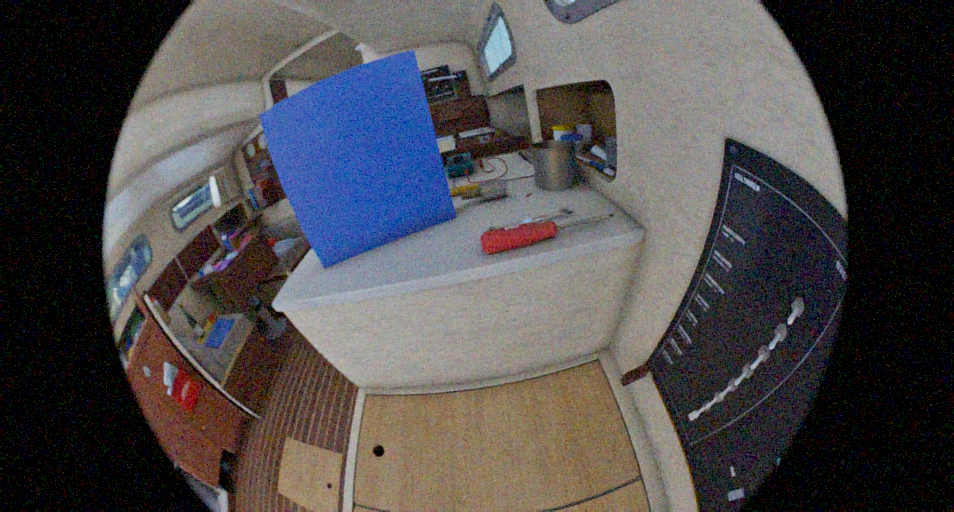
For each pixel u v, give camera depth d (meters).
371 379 0.460
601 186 0.393
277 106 0.226
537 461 0.295
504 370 0.456
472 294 0.326
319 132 0.277
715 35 0.055
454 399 0.443
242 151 1.285
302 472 0.500
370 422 0.404
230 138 0.993
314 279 0.354
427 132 0.341
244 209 1.588
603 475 0.230
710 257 0.159
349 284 0.321
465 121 1.479
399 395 0.464
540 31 0.367
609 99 0.537
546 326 0.382
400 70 0.278
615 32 0.183
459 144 1.065
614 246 0.295
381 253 0.378
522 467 0.291
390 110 0.304
